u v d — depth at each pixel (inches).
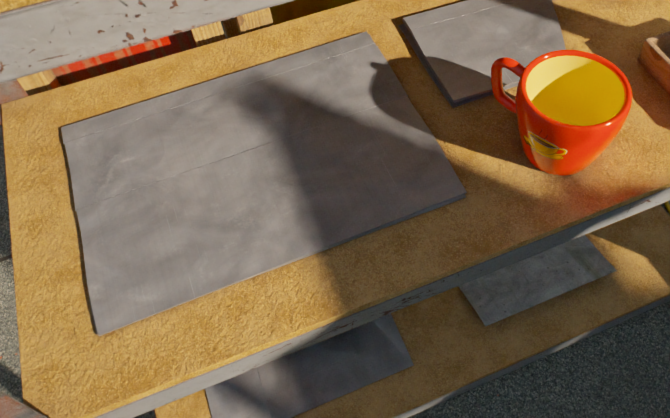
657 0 35.97
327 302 25.59
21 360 24.48
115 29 11.90
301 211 27.94
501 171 29.21
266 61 33.82
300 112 31.37
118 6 11.57
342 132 30.55
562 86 29.16
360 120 30.97
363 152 29.81
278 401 40.13
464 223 27.62
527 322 42.91
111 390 23.72
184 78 33.22
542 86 28.85
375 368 41.22
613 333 47.04
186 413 39.92
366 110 31.34
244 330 24.98
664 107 31.26
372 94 31.97
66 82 37.75
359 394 40.36
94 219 27.96
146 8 11.83
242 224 27.63
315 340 26.24
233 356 24.38
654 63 31.94
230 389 40.64
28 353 24.64
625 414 43.62
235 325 25.11
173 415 39.86
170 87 32.86
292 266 26.59
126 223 27.79
